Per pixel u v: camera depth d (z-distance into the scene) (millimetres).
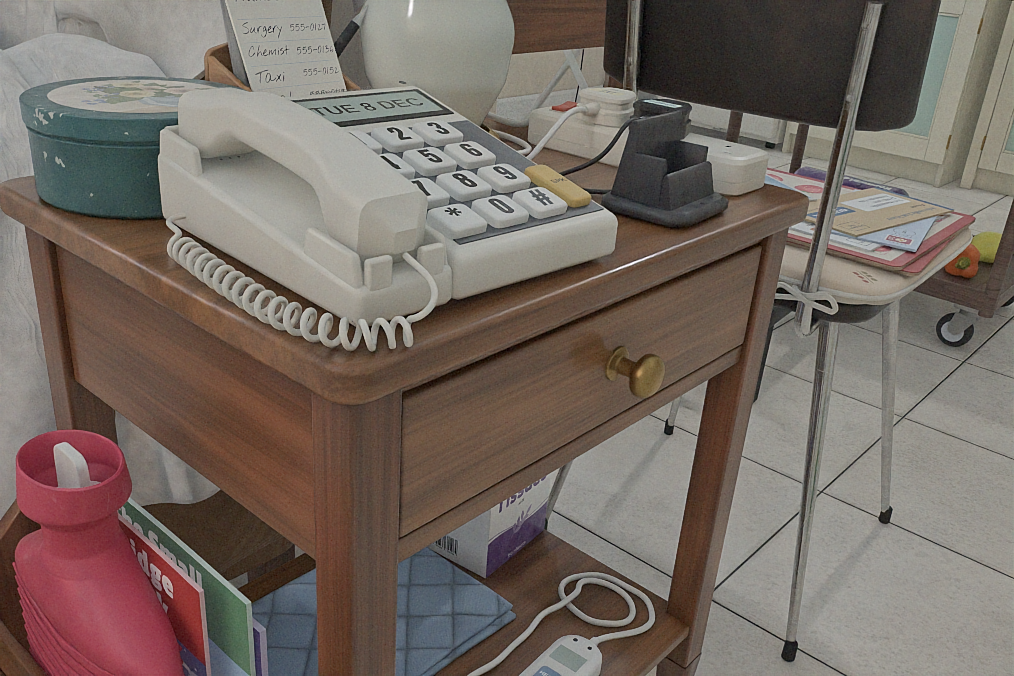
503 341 498
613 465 1480
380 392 437
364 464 464
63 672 581
